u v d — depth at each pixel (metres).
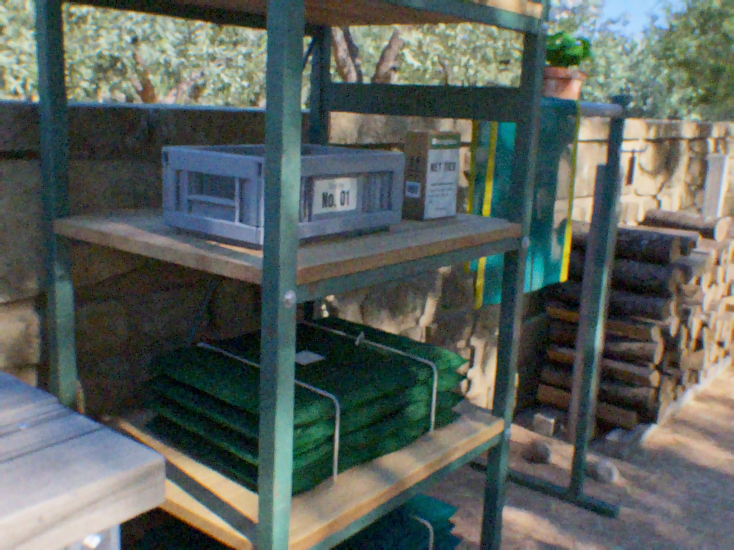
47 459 0.456
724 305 3.146
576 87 2.764
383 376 1.202
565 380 2.647
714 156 3.330
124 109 1.293
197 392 1.209
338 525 1.062
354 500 1.102
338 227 1.092
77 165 1.249
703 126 3.883
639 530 2.057
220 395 1.132
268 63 0.848
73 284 1.286
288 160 0.863
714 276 2.923
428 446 1.287
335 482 1.151
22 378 1.265
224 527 1.018
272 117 0.856
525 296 2.631
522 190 1.329
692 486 2.315
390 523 1.342
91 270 1.307
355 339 1.386
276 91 0.847
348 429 1.142
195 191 1.063
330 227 1.079
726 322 3.111
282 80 0.839
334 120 1.734
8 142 1.148
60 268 1.188
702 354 2.940
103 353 1.378
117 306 1.358
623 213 3.246
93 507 0.432
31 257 1.218
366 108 1.514
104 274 1.329
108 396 1.374
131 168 1.328
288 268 0.893
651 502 2.210
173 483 1.126
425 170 1.293
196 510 1.056
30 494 0.416
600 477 2.311
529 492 2.231
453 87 1.388
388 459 1.234
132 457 0.463
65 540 0.422
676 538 2.027
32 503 0.407
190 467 1.177
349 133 1.752
